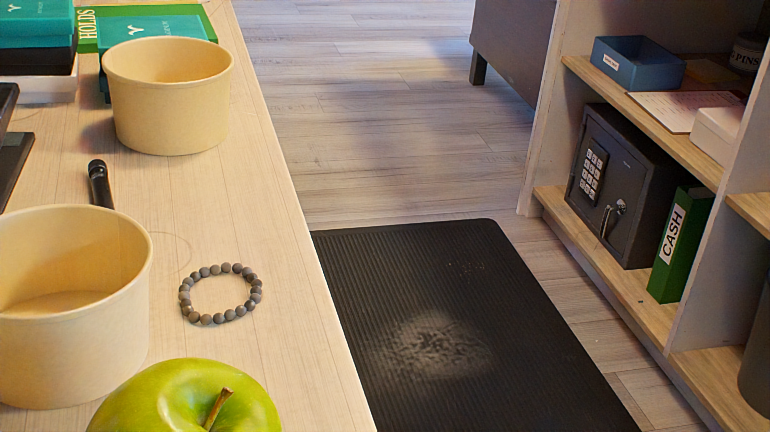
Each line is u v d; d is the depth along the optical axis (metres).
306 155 2.677
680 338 1.783
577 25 2.152
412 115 3.008
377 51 3.540
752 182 1.593
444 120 2.993
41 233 0.523
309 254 0.621
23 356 0.443
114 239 0.526
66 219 0.523
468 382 1.819
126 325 0.470
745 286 1.748
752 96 1.495
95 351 0.459
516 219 2.439
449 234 2.329
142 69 0.785
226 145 0.760
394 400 1.753
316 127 2.859
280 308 0.563
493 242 2.312
